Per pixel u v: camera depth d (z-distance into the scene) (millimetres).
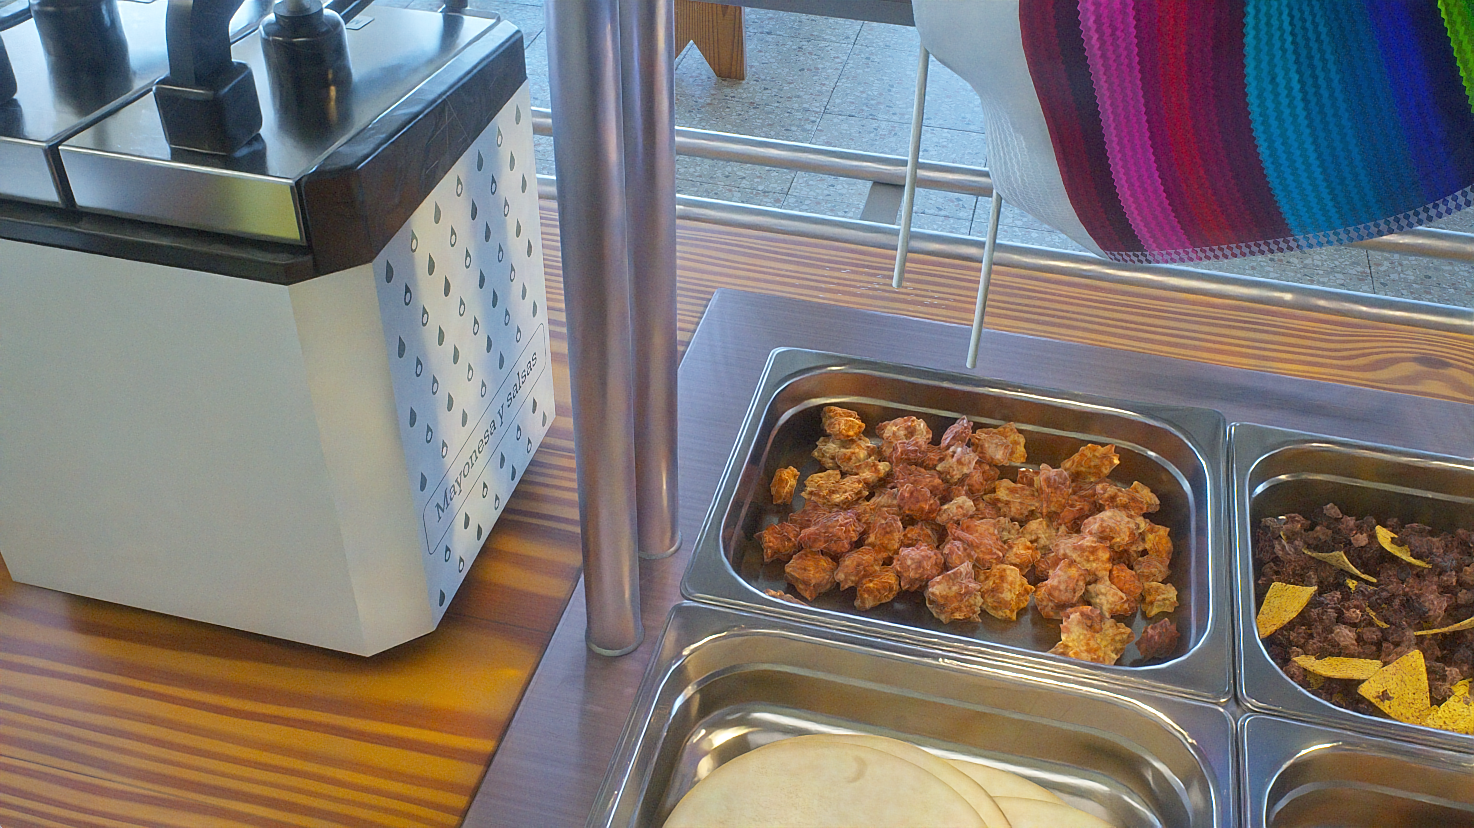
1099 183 402
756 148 1493
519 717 772
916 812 779
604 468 721
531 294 873
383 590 769
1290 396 1012
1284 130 366
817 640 814
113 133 647
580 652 810
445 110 703
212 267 639
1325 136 364
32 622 836
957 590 883
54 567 813
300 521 733
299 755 764
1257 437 964
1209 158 378
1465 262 1377
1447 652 869
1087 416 994
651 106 682
